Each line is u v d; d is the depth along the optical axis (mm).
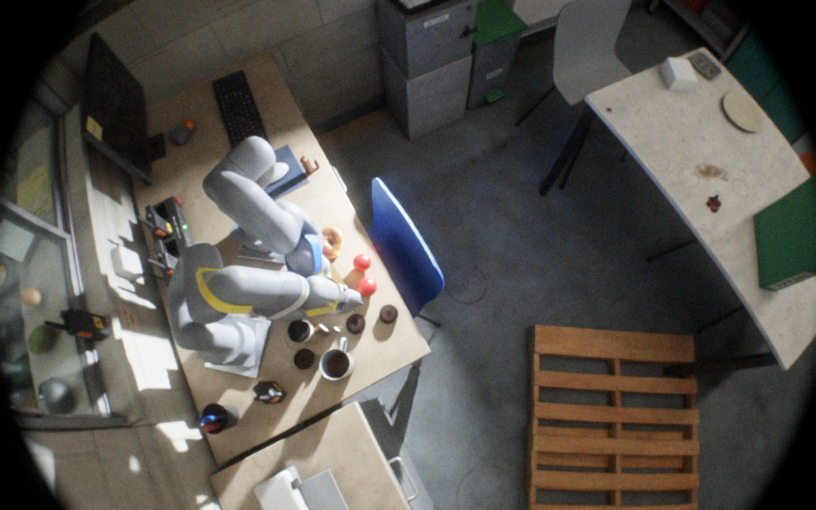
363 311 1111
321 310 865
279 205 814
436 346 1797
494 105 2231
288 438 969
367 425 993
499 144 2142
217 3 1268
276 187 1251
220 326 944
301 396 1041
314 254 866
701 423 1630
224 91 1373
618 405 1592
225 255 1183
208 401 1042
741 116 1298
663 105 1319
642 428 1641
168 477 802
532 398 1634
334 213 1216
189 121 1319
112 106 1047
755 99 2070
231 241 1198
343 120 2185
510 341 1792
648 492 1550
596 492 1565
